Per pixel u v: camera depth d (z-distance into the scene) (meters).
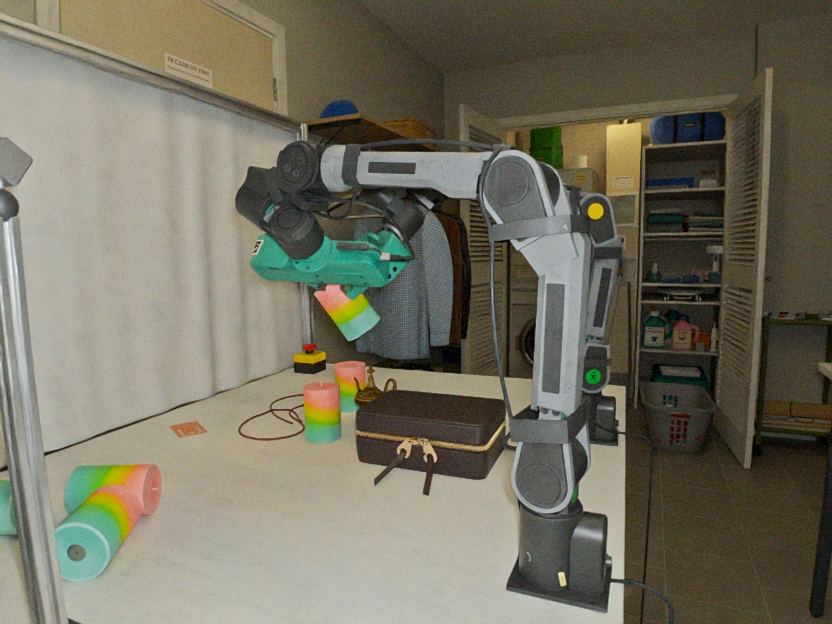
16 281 0.390
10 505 0.603
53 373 0.910
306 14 2.243
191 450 0.914
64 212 0.916
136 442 0.953
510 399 1.203
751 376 2.544
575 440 0.537
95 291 0.984
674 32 3.016
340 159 0.592
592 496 0.720
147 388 1.103
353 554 0.591
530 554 0.519
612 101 3.313
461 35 3.074
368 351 2.553
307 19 2.251
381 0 2.617
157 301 1.120
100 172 0.981
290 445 0.935
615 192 3.845
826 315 2.790
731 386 2.882
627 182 3.804
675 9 2.715
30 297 0.876
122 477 0.662
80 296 0.951
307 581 0.542
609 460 0.842
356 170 0.581
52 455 0.889
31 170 0.866
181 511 0.693
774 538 1.977
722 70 3.036
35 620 0.418
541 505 0.493
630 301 3.856
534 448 0.491
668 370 3.853
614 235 0.875
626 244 3.858
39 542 0.409
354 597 0.515
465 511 0.687
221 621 0.480
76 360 0.948
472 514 0.679
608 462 0.834
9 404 0.391
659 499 2.337
